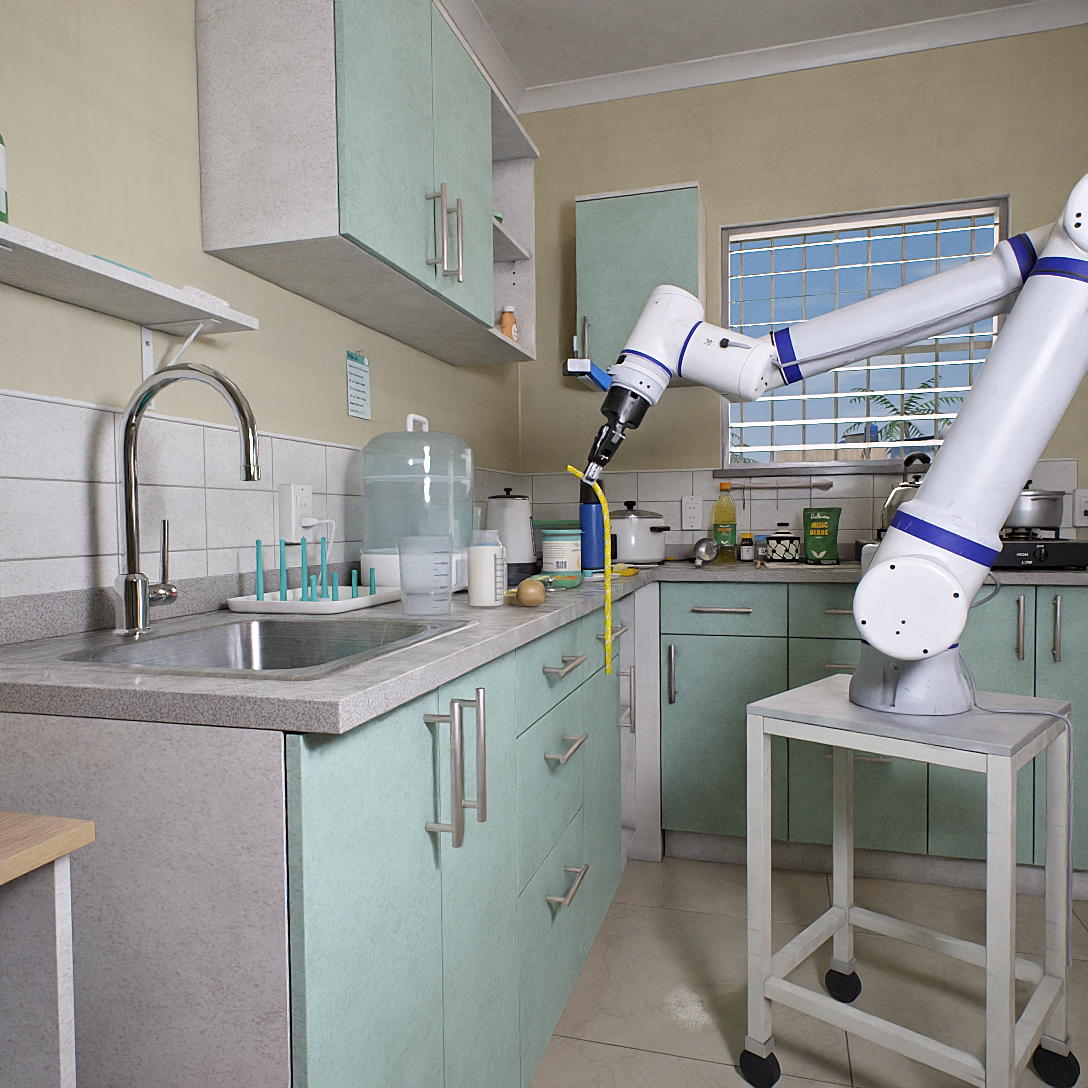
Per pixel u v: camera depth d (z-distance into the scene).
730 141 2.900
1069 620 2.171
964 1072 1.266
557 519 3.129
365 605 1.456
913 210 2.773
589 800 1.796
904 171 2.748
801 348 1.467
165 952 0.772
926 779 2.284
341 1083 0.791
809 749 2.368
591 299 2.756
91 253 1.211
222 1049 0.758
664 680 2.477
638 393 1.429
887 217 2.796
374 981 0.854
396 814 0.902
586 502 2.344
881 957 1.955
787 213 2.856
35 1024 0.719
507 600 1.503
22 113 1.103
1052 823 1.492
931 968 1.906
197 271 1.429
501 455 2.962
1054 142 2.625
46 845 0.665
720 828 2.448
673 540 3.009
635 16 2.614
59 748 0.797
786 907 2.208
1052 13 2.588
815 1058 1.594
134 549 1.122
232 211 1.419
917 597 1.240
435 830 0.970
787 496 2.892
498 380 2.931
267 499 1.618
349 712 0.724
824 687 1.635
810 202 2.834
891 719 1.372
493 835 1.203
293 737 0.726
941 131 2.713
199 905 0.759
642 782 2.509
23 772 0.811
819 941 1.662
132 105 1.288
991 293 1.349
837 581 2.290
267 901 0.738
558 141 3.072
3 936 0.725
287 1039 0.738
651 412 3.015
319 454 1.798
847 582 2.284
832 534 2.601
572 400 3.096
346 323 1.914
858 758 2.290
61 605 1.141
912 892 2.289
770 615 2.383
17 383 1.094
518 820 1.316
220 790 0.748
